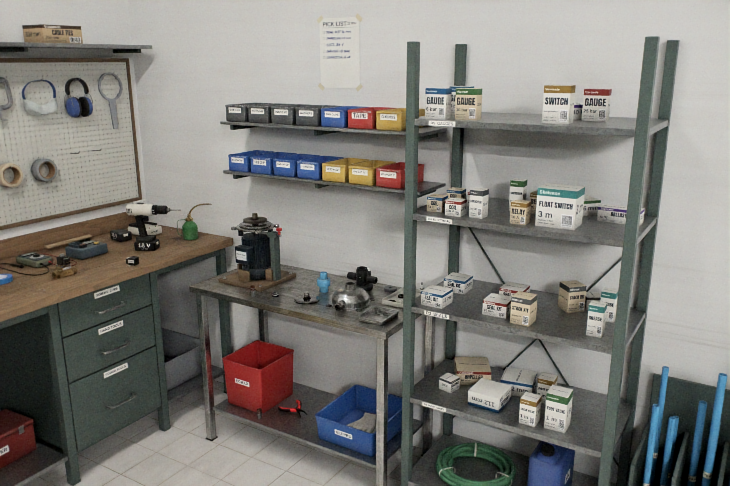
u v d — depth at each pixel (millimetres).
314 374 3454
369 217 3047
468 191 2756
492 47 2564
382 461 2712
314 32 2975
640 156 1960
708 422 2426
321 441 2940
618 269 2504
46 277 2872
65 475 2998
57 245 3296
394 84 2823
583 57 2397
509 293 2535
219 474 3000
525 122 2178
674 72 2220
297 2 2986
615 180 2436
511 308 2339
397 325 2602
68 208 3396
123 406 3091
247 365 3369
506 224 2254
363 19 2830
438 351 3016
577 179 2508
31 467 2801
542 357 2752
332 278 3163
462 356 2955
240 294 2949
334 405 3048
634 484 2345
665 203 2364
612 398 2176
